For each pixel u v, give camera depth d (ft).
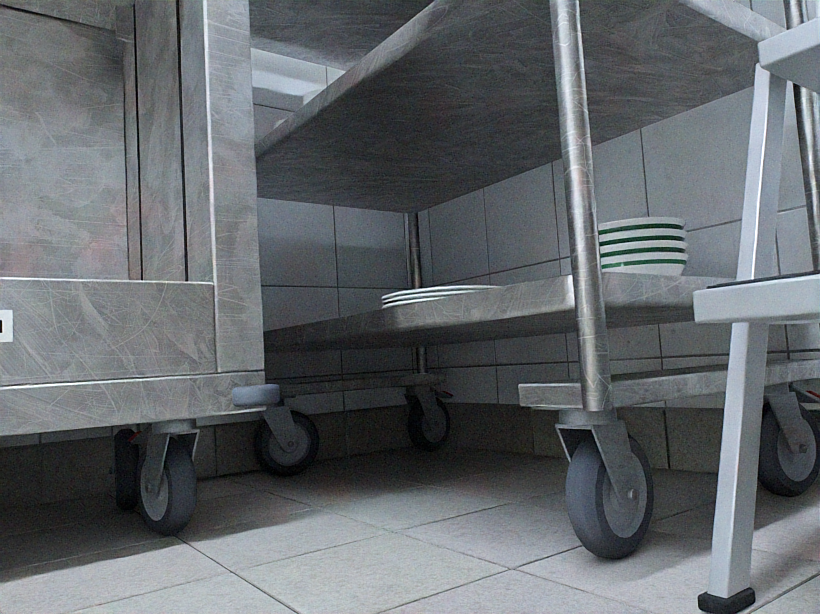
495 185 4.564
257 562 2.238
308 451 4.044
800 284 1.402
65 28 3.653
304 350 4.129
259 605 1.823
